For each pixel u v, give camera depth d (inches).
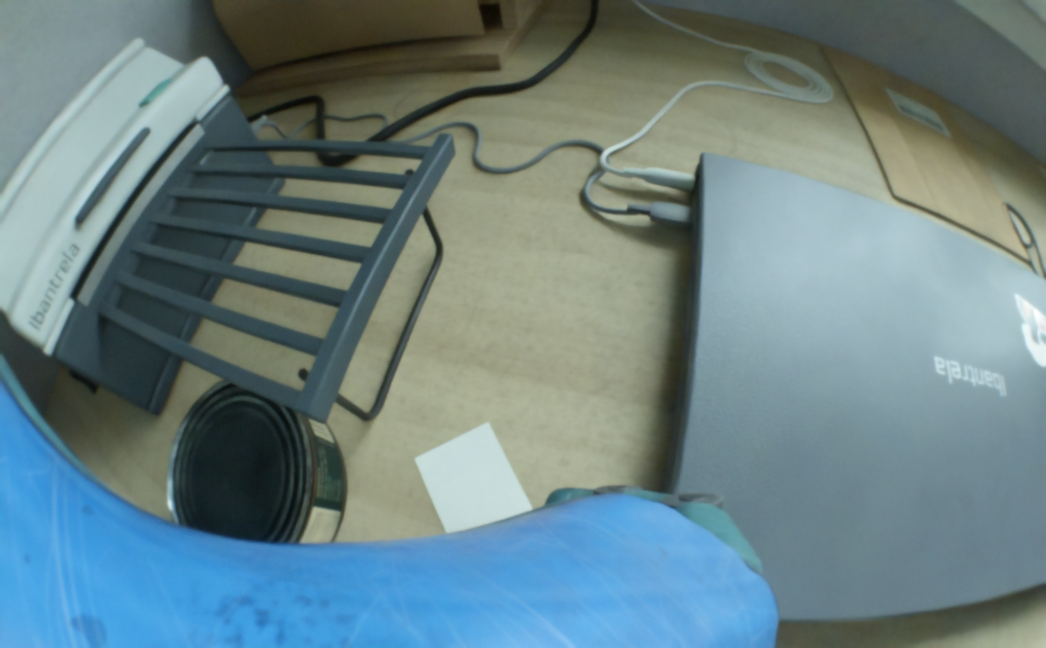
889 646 4.02
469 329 7.33
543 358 6.98
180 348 4.56
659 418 6.37
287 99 12.67
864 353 5.53
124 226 5.18
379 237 5.00
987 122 11.06
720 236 6.72
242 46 11.67
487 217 8.52
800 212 6.91
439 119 10.45
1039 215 8.10
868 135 9.44
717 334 5.90
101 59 6.48
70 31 4.40
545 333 7.19
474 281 7.79
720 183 7.31
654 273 7.60
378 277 4.92
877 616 3.71
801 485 4.78
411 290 7.81
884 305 5.88
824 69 11.55
